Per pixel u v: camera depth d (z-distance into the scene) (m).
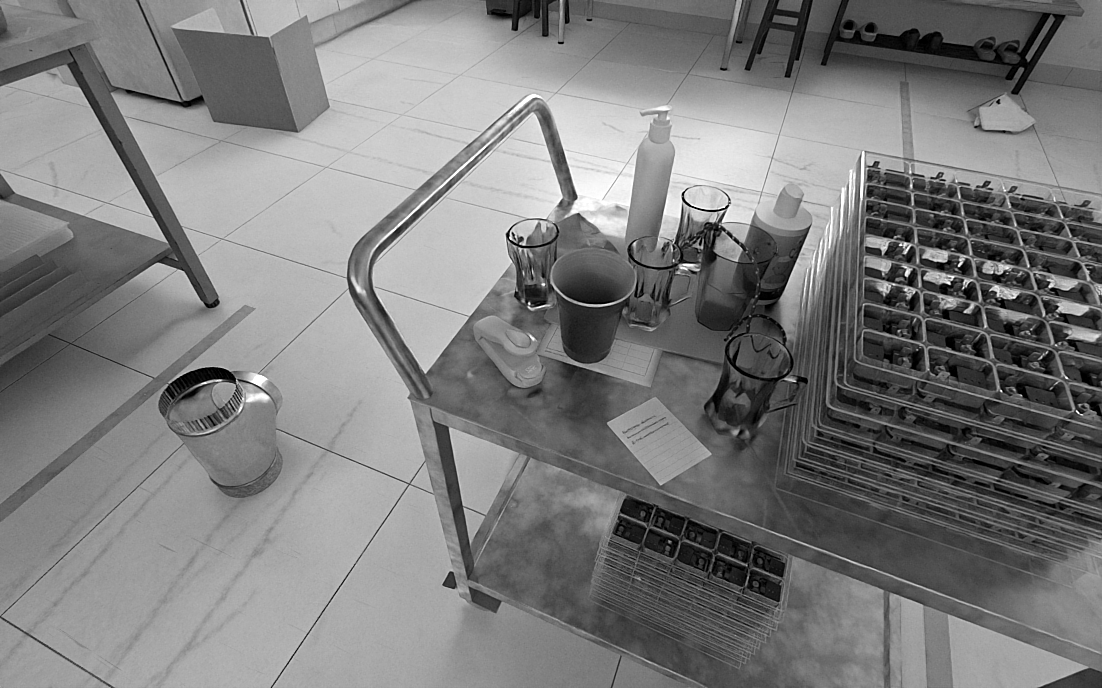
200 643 1.117
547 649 1.121
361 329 1.750
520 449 0.621
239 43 2.421
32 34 1.174
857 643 0.933
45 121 2.718
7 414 1.499
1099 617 0.485
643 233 0.813
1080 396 0.424
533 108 0.820
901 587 0.515
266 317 1.780
